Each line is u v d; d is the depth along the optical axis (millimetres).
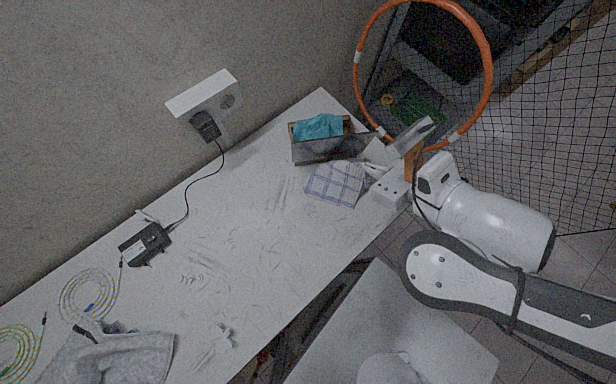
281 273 597
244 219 640
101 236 641
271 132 734
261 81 617
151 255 589
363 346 590
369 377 531
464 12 476
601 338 208
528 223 304
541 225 298
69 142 407
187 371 523
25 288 592
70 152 421
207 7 397
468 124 614
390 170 490
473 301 266
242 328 554
